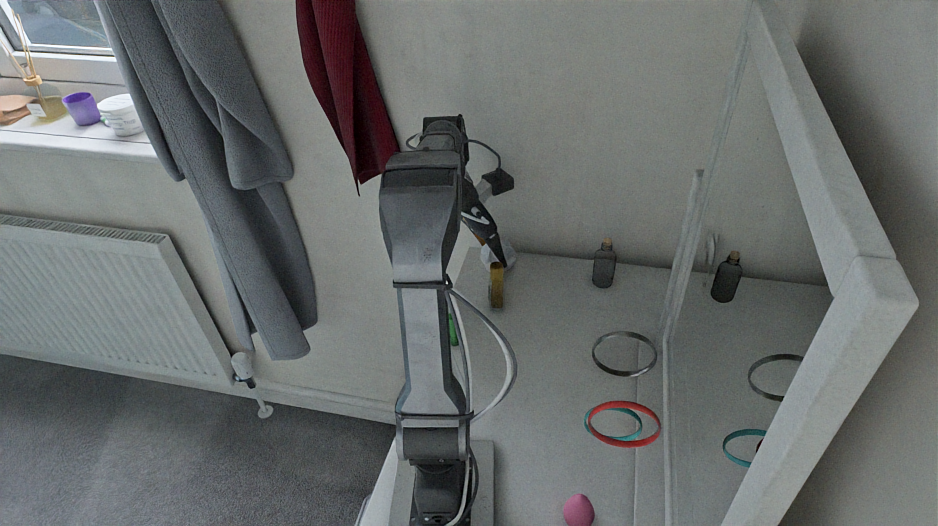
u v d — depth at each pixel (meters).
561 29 0.877
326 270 1.373
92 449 1.734
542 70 0.926
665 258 1.110
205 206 1.091
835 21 0.501
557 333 0.975
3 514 1.594
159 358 1.699
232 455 1.689
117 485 1.638
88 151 1.233
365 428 1.733
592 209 1.076
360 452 1.672
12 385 1.943
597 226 1.099
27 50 1.270
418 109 1.027
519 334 0.978
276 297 1.252
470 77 0.963
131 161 1.221
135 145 1.233
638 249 1.111
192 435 1.750
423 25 0.925
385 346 1.515
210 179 1.064
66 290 1.569
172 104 0.974
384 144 1.036
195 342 1.594
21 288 1.618
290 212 1.241
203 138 1.028
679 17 0.828
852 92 0.445
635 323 0.983
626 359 0.924
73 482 1.654
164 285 1.453
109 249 1.400
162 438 1.748
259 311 1.254
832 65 0.494
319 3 0.840
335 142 1.119
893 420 0.332
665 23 0.837
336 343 1.560
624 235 1.097
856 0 0.461
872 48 0.420
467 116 1.012
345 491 1.582
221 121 1.003
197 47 0.913
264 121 1.049
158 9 0.903
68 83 1.391
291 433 1.734
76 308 1.618
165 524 1.543
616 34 0.863
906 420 0.320
